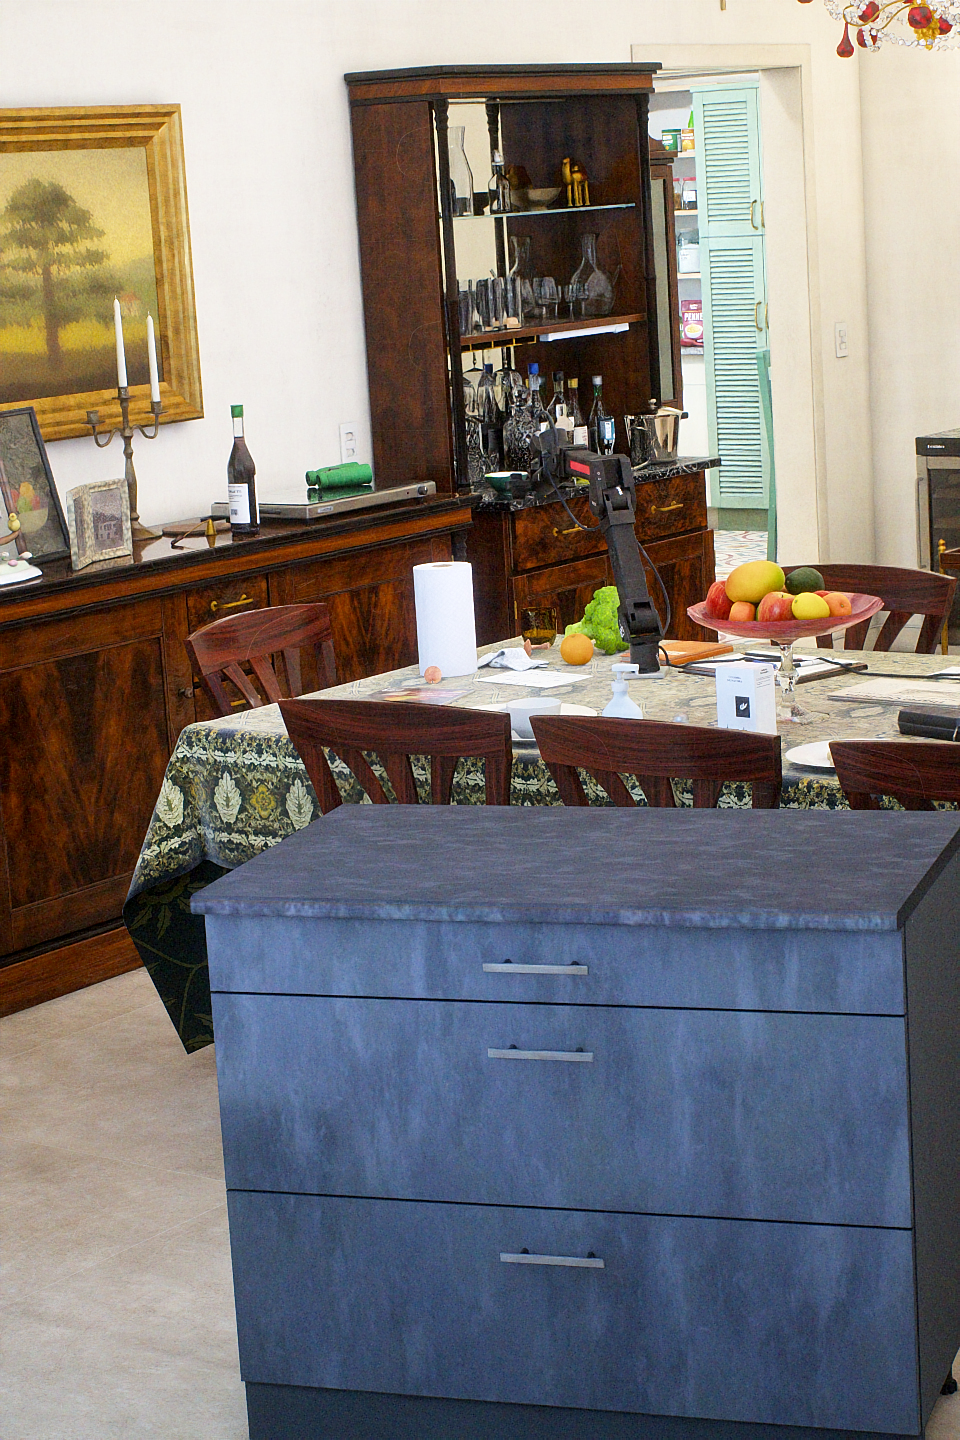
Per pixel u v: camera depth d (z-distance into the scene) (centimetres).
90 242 745.4
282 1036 420.9
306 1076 420.9
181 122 763.1
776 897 396.5
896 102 1045.9
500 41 881.5
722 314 1436.4
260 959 419.6
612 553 621.5
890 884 399.7
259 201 799.2
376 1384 426.9
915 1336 399.4
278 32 801.2
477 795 547.1
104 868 700.6
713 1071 401.2
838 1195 398.9
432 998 412.4
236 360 795.8
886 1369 401.6
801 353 1038.9
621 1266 411.1
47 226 733.0
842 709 568.9
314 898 411.4
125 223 755.1
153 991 685.7
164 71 766.4
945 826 431.7
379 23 835.4
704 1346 409.5
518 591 824.8
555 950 405.1
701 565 900.8
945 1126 419.9
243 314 796.9
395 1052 415.7
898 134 1047.7
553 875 416.2
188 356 772.8
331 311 826.4
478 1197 416.0
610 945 402.4
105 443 735.2
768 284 1042.4
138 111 750.1
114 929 699.9
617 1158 408.1
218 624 629.8
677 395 944.0
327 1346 428.3
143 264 761.3
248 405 800.8
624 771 496.1
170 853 588.2
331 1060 419.2
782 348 1043.0
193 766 589.6
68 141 735.7
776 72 1024.5
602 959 403.2
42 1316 490.8
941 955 416.4
